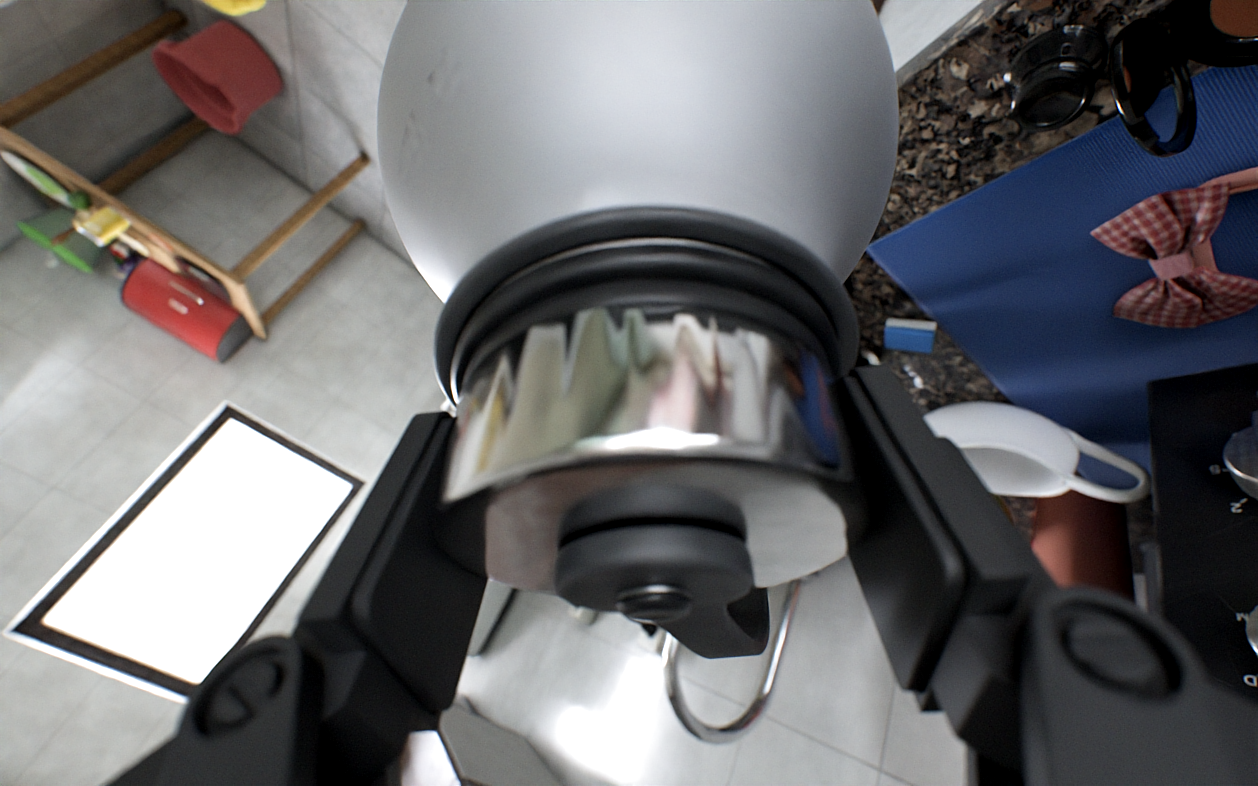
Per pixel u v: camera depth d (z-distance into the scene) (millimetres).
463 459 63
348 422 2410
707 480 57
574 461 53
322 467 2369
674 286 66
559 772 1178
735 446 53
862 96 92
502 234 80
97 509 1931
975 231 330
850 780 677
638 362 58
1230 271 287
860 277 402
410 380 2589
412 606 69
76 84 1702
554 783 1107
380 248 2662
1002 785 56
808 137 88
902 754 647
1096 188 281
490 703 1678
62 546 1865
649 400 55
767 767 781
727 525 68
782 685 844
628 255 66
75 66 1694
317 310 2452
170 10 1870
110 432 1997
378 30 1560
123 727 1840
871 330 443
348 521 2321
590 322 63
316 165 2335
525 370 63
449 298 77
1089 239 305
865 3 90
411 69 90
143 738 1858
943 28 412
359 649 62
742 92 82
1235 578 258
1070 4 230
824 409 64
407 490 74
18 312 1945
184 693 1978
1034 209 304
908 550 63
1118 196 280
